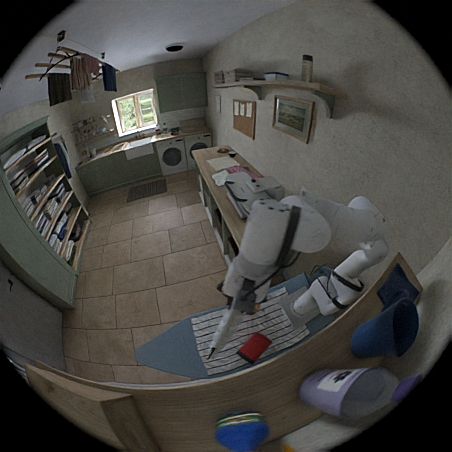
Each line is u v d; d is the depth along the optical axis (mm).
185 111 3273
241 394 162
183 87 2622
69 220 1900
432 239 263
